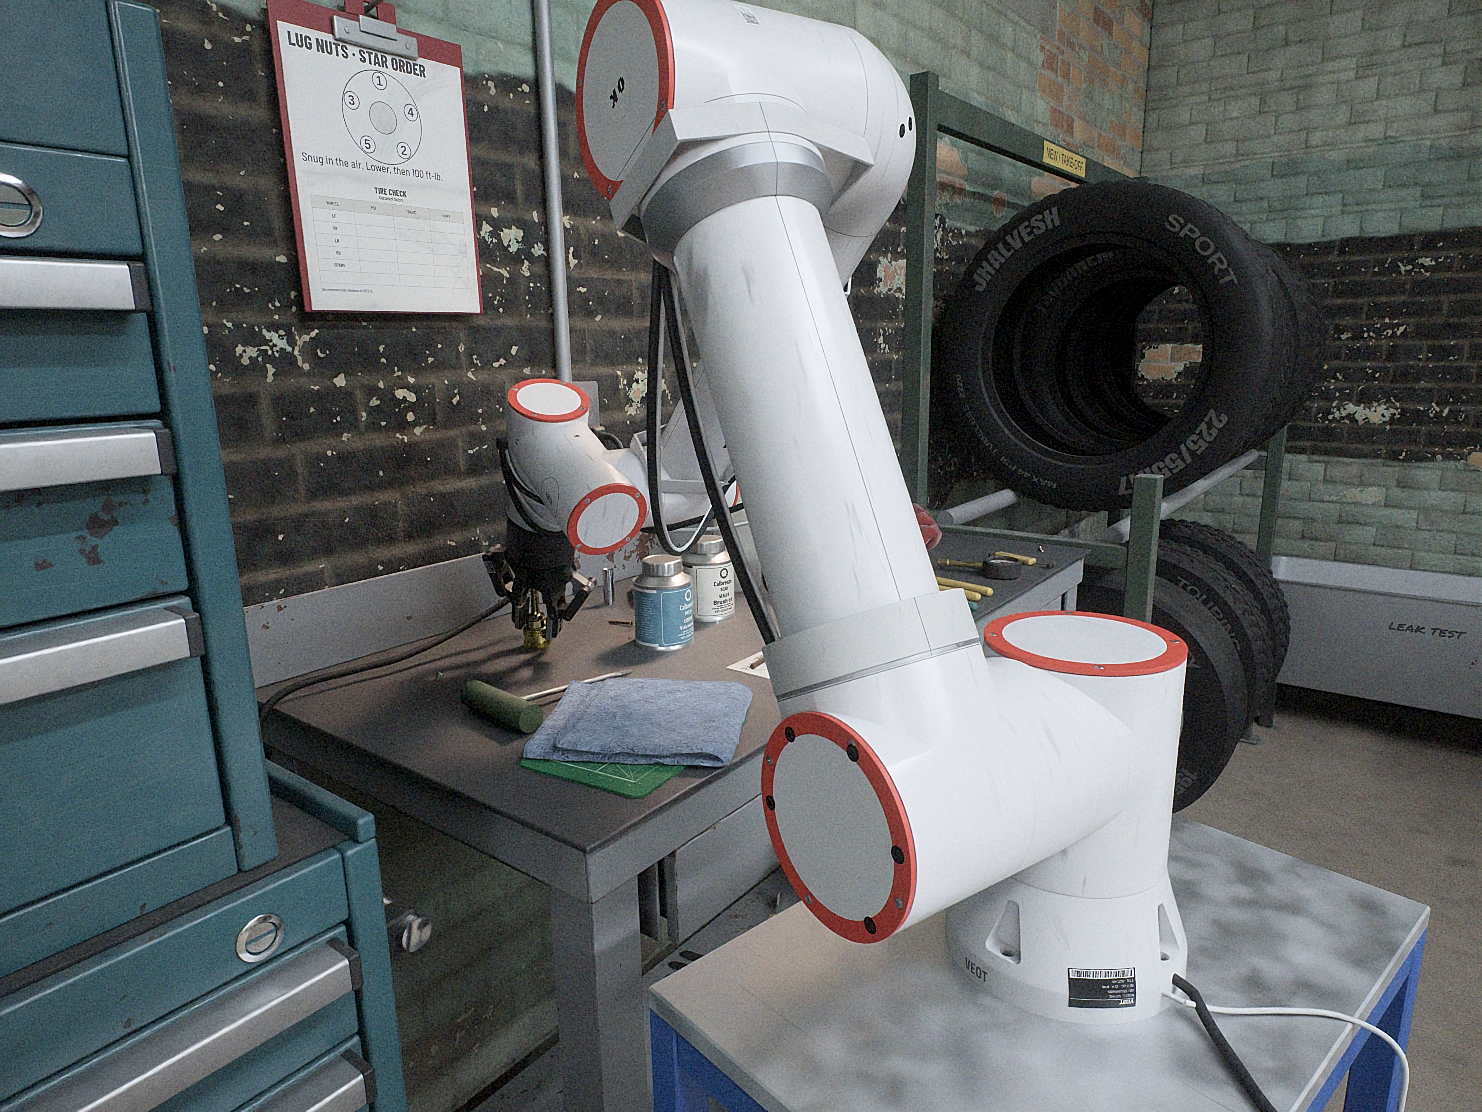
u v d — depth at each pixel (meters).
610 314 1.359
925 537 1.550
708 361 0.523
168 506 0.469
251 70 0.928
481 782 0.766
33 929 0.447
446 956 1.263
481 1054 1.335
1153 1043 0.522
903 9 1.904
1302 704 3.190
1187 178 3.257
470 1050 1.324
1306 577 3.154
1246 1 3.056
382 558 1.112
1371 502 3.109
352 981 0.536
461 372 1.171
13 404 0.413
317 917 0.543
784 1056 0.517
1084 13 2.715
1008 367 2.219
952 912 0.605
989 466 2.091
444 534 1.180
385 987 0.585
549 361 1.277
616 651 1.087
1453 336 2.896
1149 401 3.472
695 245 0.517
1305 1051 0.514
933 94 1.669
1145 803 0.528
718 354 0.512
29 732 0.434
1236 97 3.126
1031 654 0.533
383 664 1.015
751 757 0.836
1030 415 2.198
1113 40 2.947
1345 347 3.073
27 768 0.435
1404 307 2.957
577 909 0.711
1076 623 0.589
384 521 1.108
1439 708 2.706
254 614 0.975
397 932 0.652
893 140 0.589
